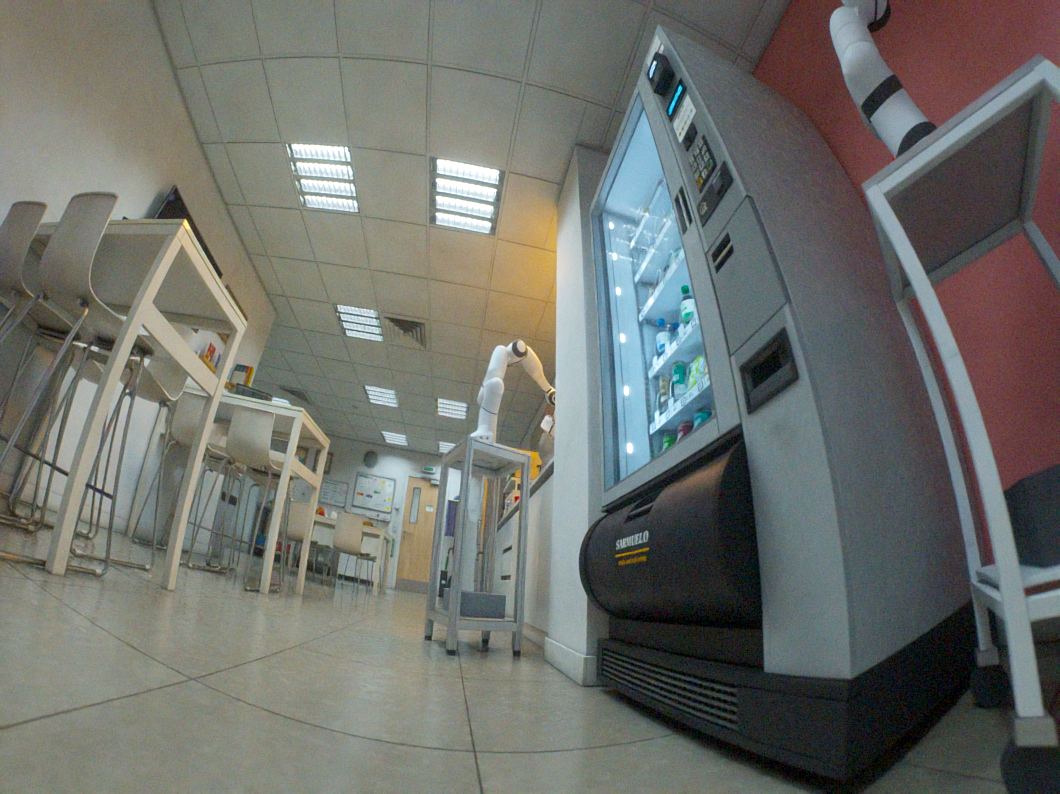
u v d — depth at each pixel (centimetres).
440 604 450.6
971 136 26.1
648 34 161.5
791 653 40.3
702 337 78.3
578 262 186.6
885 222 39.2
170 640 56.1
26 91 61.1
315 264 325.8
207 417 126.0
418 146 229.7
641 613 87.3
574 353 175.4
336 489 701.7
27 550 46.7
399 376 503.2
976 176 31.4
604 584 97.8
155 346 104.3
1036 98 17.6
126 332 77.1
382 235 297.1
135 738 22.2
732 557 51.7
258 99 187.9
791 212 67.9
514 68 185.9
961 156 30.5
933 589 37.3
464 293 355.8
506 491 415.5
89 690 23.6
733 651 55.3
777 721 37.6
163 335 95.6
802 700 34.8
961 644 33.9
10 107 56.2
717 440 69.6
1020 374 44.0
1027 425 41.3
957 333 64.3
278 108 196.2
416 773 43.0
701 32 154.8
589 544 112.1
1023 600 15.2
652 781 42.7
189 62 153.2
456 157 237.0
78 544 82.1
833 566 37.2
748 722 42.8
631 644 91.6
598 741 60.7
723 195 72.4
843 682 29.9
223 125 197.8
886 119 47.6
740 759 43.8
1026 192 27.1
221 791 23.1
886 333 61.6
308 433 269.8
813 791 28.2
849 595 34.1
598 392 151.4
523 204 267.9
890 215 38.4
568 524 150.8
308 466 705.5
